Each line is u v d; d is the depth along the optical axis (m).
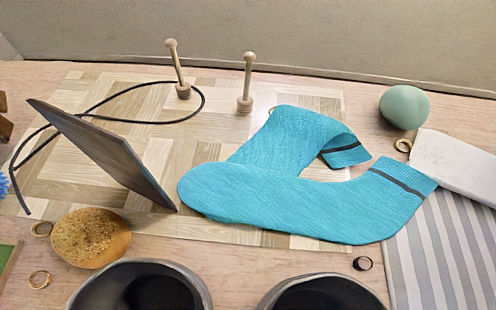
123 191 0.296
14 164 0.308
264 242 0.273
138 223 0.278
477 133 0.362
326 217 0.280
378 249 0.274
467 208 0.296
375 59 1.437
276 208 0.280
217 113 0.357
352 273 0.261
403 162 0.331
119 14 1.290
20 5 1.249
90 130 0.136
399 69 1.485
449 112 0.380
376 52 1.387
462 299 0.244
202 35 1.398
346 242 0.268
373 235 0.272
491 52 1.271
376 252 0.272
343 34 1.301
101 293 0.189
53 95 0.368
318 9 1.179
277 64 1.566
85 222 0.242
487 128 0.368
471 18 1.109
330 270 0.262
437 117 0.374
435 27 1.185
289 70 1.591
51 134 0.333
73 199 0.288
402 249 0.271
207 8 1.229
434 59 1.375
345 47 1.382
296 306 0.238
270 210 0.277
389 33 1.257
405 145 0.345
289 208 0.283
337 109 0.369
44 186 0.295
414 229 0.282
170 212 0.286
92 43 1.499
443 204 0.298
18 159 0.312
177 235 0.273
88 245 0.233
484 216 0.291
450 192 0.306
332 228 0.274
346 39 1.330
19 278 0.245
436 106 0.386
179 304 0.235
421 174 0.291
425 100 0.316
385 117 0.348
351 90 0.394
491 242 0.275
